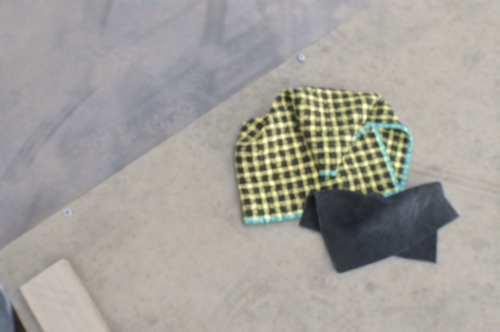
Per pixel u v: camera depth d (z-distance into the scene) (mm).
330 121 557
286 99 569
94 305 498
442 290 519
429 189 541
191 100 1331
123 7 1440
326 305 511
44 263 520
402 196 527
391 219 524
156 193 552
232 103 596
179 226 538
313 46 630
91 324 480
